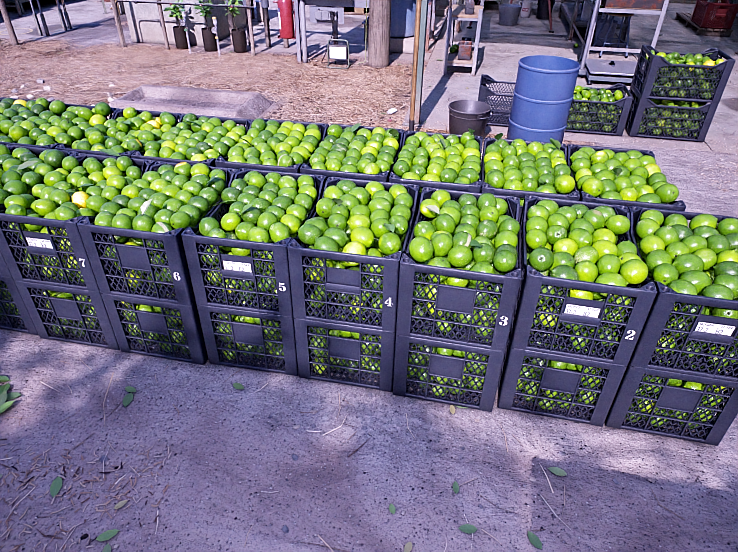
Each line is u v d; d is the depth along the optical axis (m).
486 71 5.567
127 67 5.536
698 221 1.852
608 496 1.647
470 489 1.661
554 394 1.840
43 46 6.240
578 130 4.143
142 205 1.806
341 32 7.044
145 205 1.807
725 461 1.755
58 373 2.040
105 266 1.894
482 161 2.374
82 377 2.025
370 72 5.468
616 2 5.319
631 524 1.574
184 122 2.570
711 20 6.990
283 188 1.999
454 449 1.781
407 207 1.904
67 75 5.278
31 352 2.131
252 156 2.277
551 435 1.829
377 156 2.295
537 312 1.650
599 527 1.565
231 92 4.584
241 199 1.945
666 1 5.219
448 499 1.634
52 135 2.466
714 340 1.570
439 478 1.692
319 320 1.844
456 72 5.526
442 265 1.632
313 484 1.672
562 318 1.641
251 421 1.869
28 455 1.746
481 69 5.629
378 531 1.551
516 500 1.632
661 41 6.788
